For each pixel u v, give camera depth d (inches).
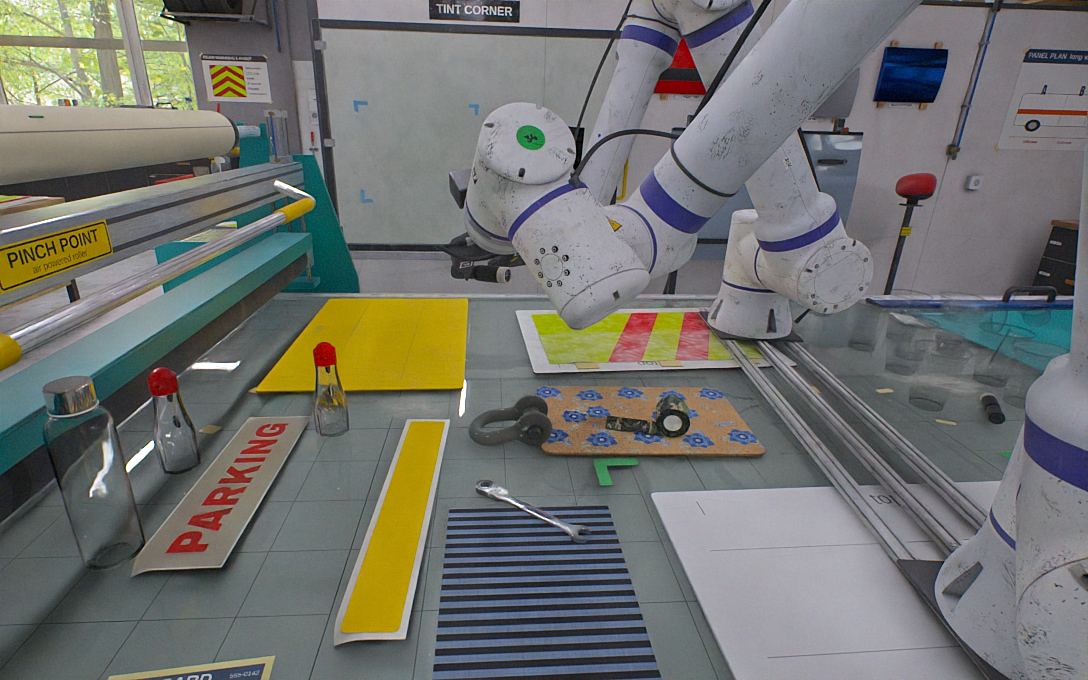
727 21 36.84
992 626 21.17
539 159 21.96
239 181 47.92
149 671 21.28
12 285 24.97
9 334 20.43
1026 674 20.20
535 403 38.26
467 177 29.90
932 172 143.26
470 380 46.75
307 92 258.12
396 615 23.45
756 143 21.69
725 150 22.09
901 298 69.21
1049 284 140.95
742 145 21.80
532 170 21.71
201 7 228.76
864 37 18.91
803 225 42.49
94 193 251.86
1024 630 13.79
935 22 130.69
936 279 153.96
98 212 30.54
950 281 154.46
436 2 122.21
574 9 124.65
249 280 47.47
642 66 42.65
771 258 45.62
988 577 21.80
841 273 44.04
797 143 41.03
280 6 250.00
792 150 40.83
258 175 51.89
